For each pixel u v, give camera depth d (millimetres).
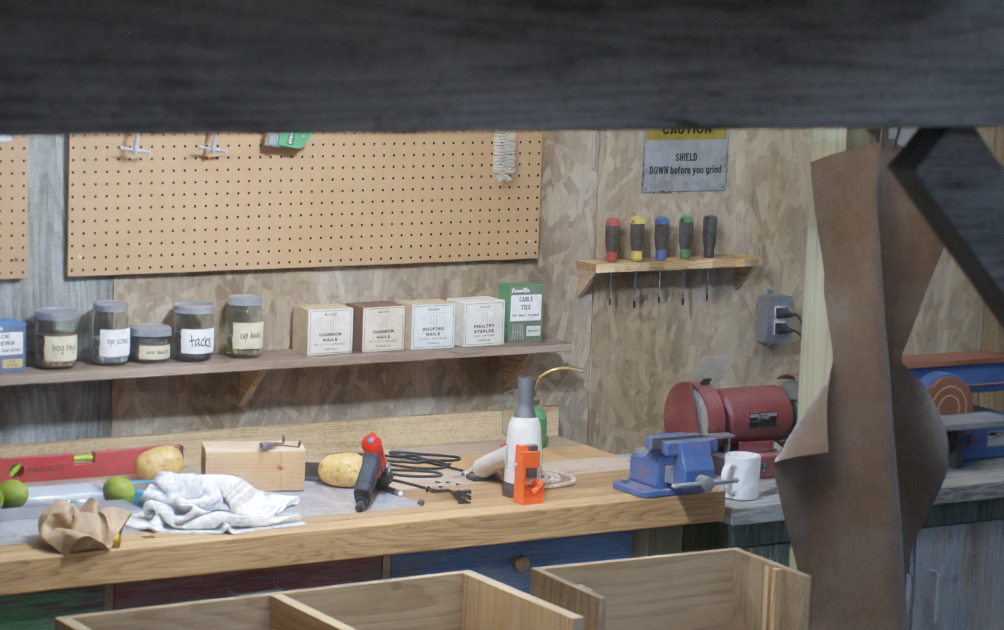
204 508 5170
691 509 5641
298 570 5283
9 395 5576
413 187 5981
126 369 5559
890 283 4310
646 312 6391
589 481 5730
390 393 6055
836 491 4275
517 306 6092
